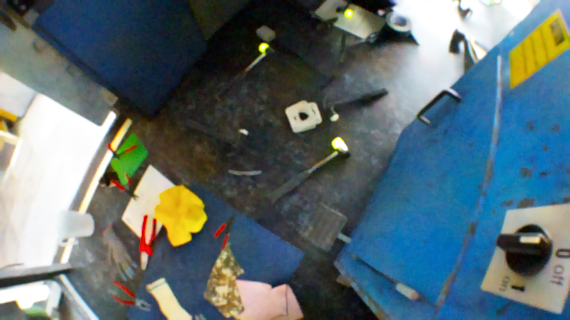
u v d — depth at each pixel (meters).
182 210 0.630
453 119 0.320
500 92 0.205
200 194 0.659
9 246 1.043
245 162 0.685
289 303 0.588
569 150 0.083
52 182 1.221
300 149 0.694
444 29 0.842
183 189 0.642
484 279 0.118
